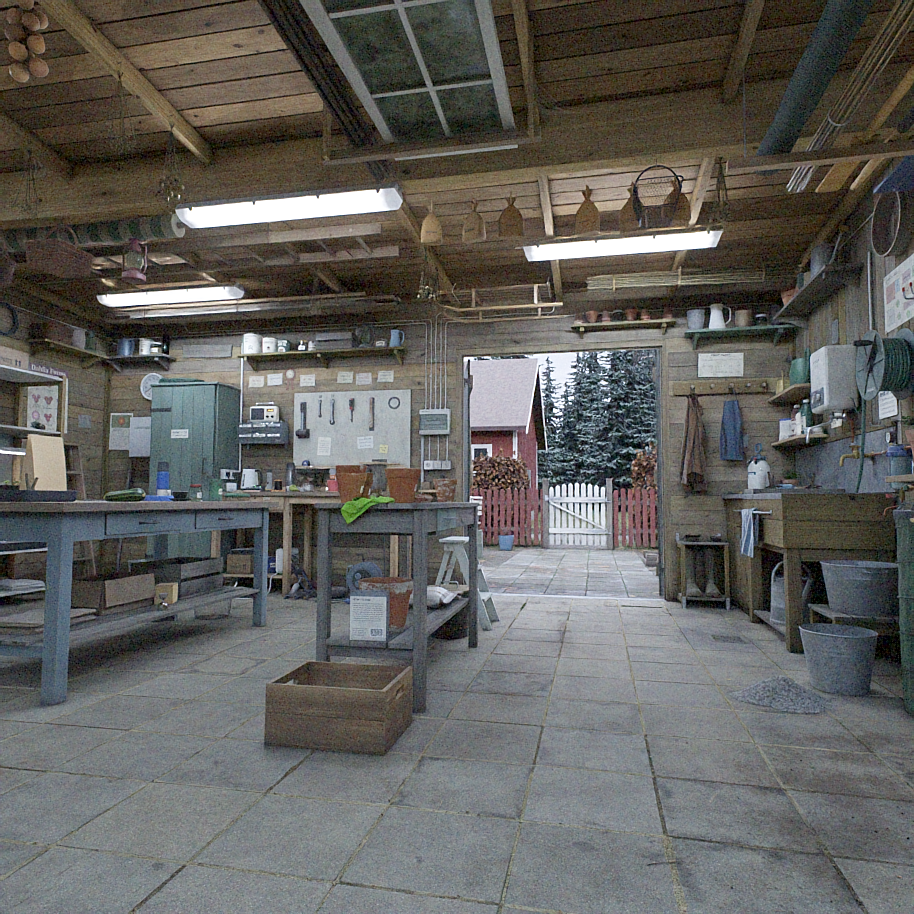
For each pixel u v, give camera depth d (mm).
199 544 5781
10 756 2092
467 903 1331
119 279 5470
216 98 3241
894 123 2916
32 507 2619
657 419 5579
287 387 6129
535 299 4954
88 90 3209
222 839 1579
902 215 3246
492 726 2361
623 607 5004
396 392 5877
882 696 2760
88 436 6296
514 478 12081
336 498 5445
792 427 4871
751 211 4231
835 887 1399
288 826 1641
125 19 2775
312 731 2144
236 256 5031
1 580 5222
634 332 5489
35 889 1384
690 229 4224
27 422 5623
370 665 2435
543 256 4458
